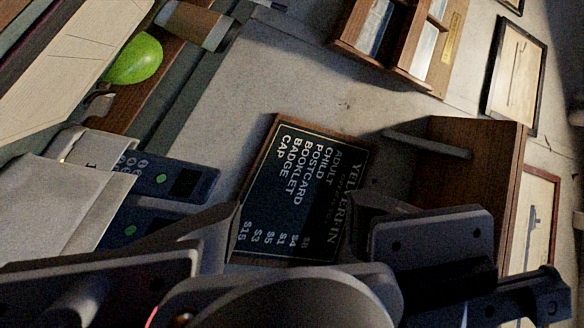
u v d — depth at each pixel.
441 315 0.095
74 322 0.069
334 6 0.768
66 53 0.228
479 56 1.020
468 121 0.739
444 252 0.111
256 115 0.625
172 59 0.556
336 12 0.768
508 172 0.598
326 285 0.073
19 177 0.276
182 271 0.086
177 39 0.565
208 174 0.475
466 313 0.100
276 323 0.060
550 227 1.026
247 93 0.624
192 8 0.525
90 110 0.395
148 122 0.532
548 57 1.239
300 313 0.063
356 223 0.149
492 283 0.107
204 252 0.124
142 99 0.522
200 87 0.580
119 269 0.082
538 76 1.157
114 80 0.435
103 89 0.389
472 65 0.993
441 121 0.809
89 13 0.223
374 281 0.084
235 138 0.597
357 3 0.726
